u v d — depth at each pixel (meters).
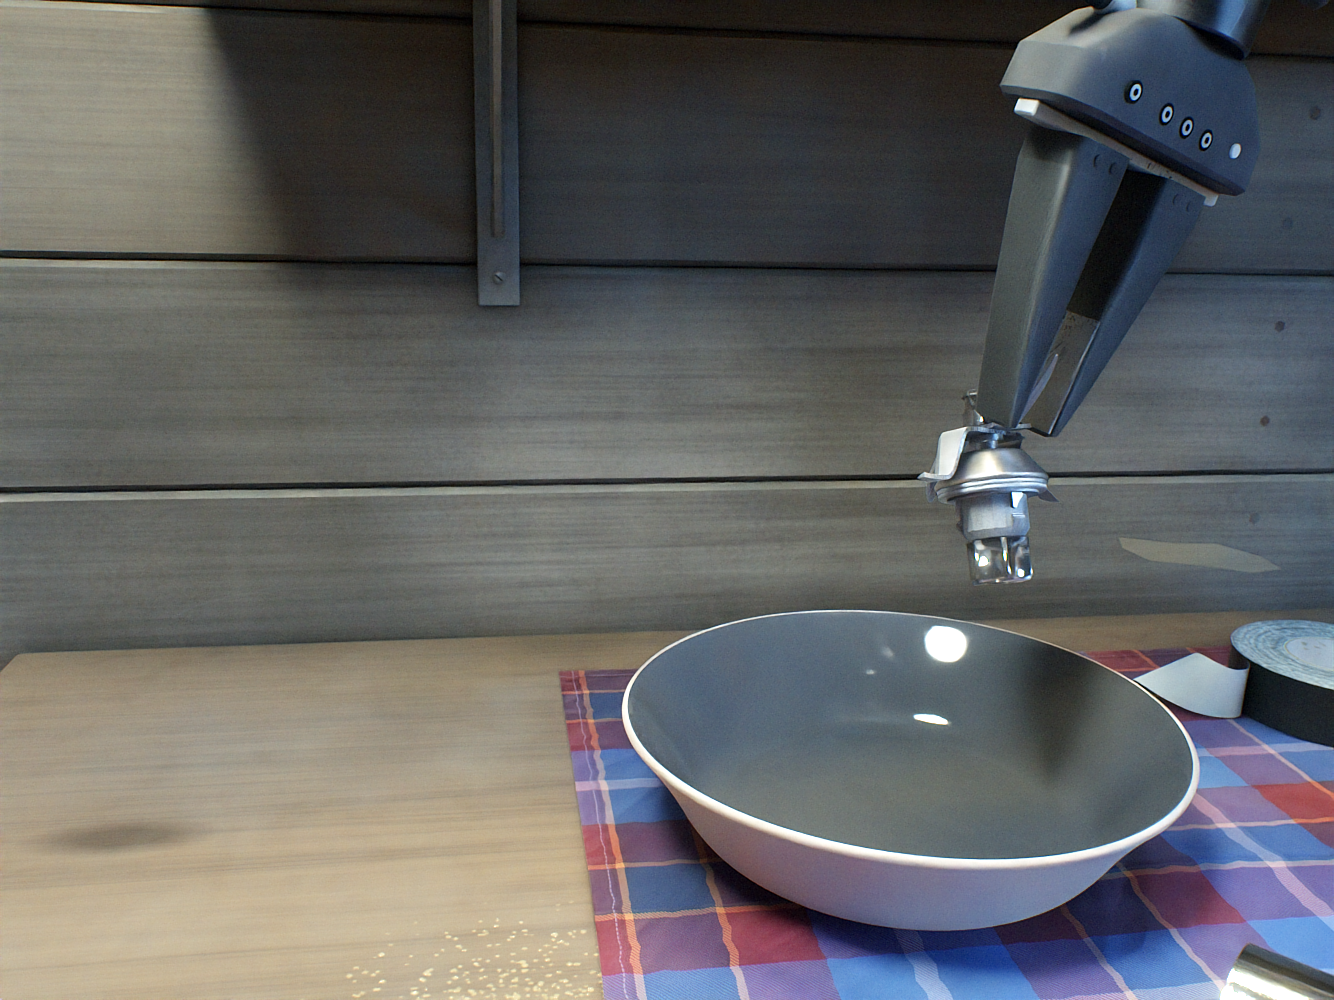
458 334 0.732
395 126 0.694
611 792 0.587
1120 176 0.454
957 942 0.478
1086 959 0.470
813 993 0.445
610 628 0.799
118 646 0.751
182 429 0.722
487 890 0.506
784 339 0.764
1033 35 0.437
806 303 0.760
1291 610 0.867
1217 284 0.800
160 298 0.700
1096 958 0.470
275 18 0.669
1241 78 0.461
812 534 0.803
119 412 0.714
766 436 0.780
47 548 0.728
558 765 0.614
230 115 0.679
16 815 0.554
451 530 0.764
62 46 0.657
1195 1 0.432
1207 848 0.548
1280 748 0.650
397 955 0.463
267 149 0.687
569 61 0.699
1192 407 0.822
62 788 0.579
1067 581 0.843
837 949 0.472
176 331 0.706
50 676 0.704
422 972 0.453
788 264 0.754
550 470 0.764
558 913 0.491
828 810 0.556
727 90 0.718
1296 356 0.824
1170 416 0.821
